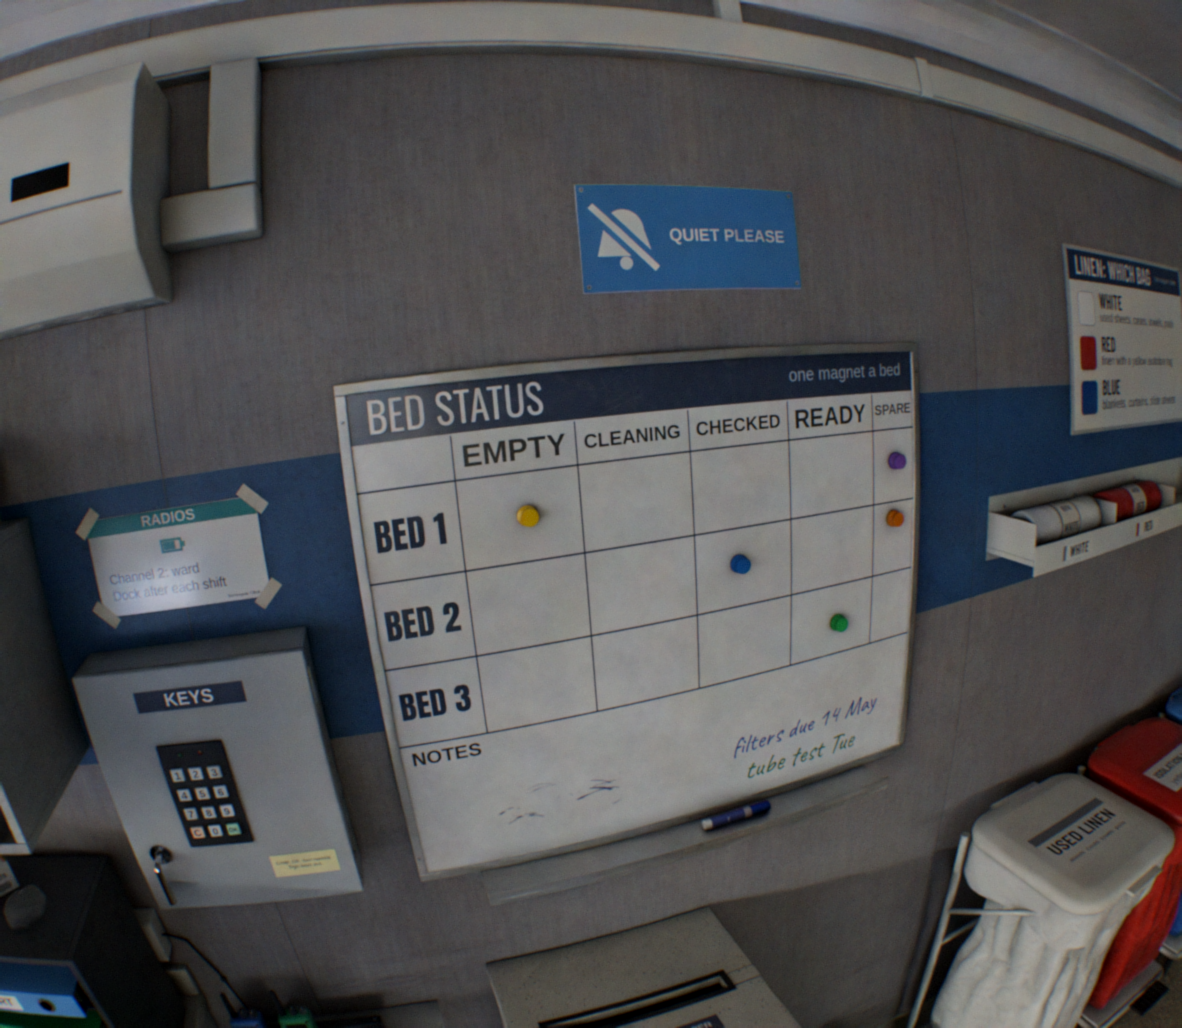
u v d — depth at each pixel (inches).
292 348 36.97
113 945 32.05
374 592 39.93
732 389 43.80
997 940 52.02
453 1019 47.65
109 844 38.05
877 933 59.45
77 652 35.91
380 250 37.33
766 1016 39.48
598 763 45.82
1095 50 44.38
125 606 36.36
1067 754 63.55
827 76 41.37
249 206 32.59
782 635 48.01
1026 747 60.52
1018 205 49.13
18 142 23.46
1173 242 57.00
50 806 29.48
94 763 37.10
